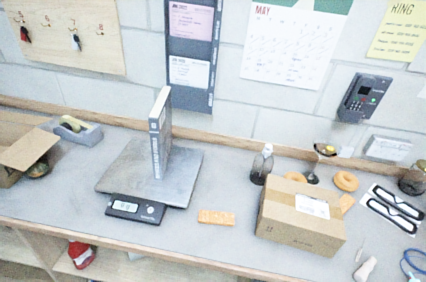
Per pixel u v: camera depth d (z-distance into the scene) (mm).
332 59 804
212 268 669
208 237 716
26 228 700
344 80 836
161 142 735
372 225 817
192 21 771
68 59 933
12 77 1055
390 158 955
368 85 779
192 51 823
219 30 749
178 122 1063
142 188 783
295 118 958
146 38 856
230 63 863
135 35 856
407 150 923
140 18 817
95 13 810
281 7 726
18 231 769
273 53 811
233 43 820
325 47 775
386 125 915
